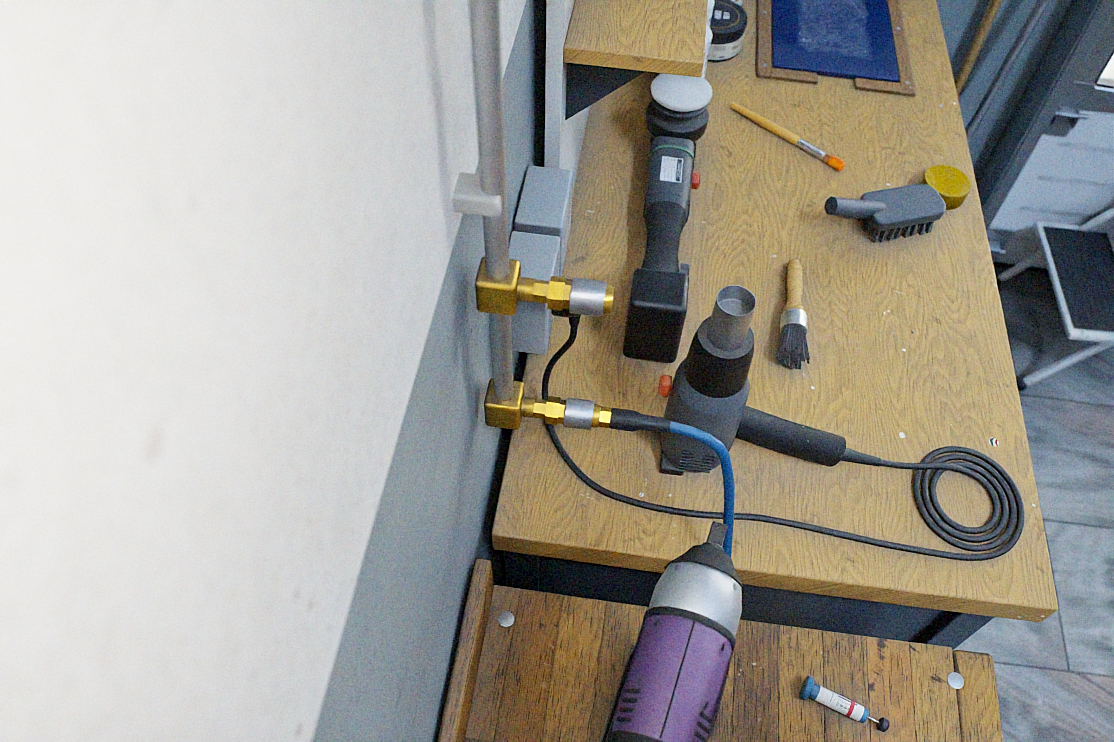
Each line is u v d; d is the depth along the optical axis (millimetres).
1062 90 1826
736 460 953
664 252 1041
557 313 837
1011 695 1692
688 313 1071
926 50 1410
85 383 193
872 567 884
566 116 936
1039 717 1667
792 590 907
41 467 181
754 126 1281
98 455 201
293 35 280
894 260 1133
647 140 1255
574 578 1034
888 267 1125
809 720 843
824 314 1076
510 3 677
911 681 867
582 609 902
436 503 642
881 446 968
